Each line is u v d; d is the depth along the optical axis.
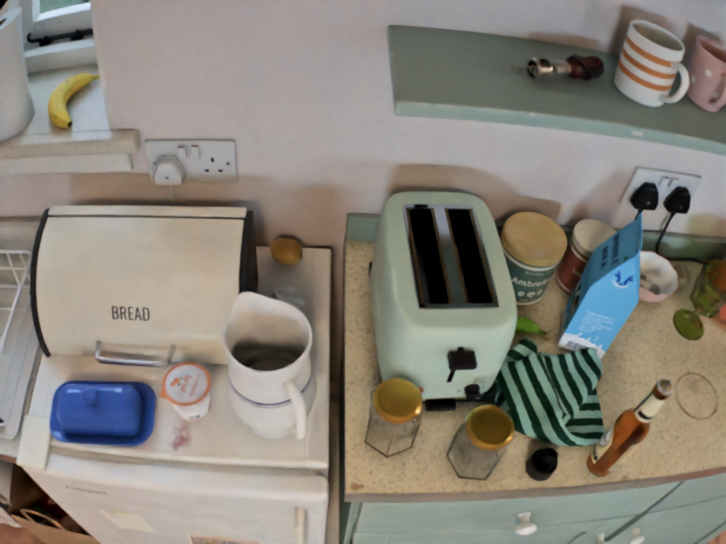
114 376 0.912
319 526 0.934
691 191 1.032
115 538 1.067
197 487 0.819
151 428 0.847
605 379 0.970
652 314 1.066
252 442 0.869
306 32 0.808
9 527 1.476
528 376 0.939
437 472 0.852
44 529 1.312
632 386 0.964
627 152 0.979
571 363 0.969
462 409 0.919
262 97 0.892
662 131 0.704
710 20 0.749
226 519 0.911
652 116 0.722
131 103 0.883
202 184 1.023
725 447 0.893
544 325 1.031
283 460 0.856
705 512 1.139
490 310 0.796
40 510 1.374
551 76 0.751
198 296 0.876
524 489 0.842
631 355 1.004
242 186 1.031
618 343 1.018
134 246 0.877
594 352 0.972
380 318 0.888
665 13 0.758
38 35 1.038
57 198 1.028
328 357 0.973
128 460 0.840
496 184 1.039
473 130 0.949
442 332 0.775
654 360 1.000
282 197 1.054
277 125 0.934
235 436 0.872
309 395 0.818
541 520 0.969
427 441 0.882
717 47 0.732
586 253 0.993
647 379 0.975
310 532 0.961
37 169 0.948
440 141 0.966
